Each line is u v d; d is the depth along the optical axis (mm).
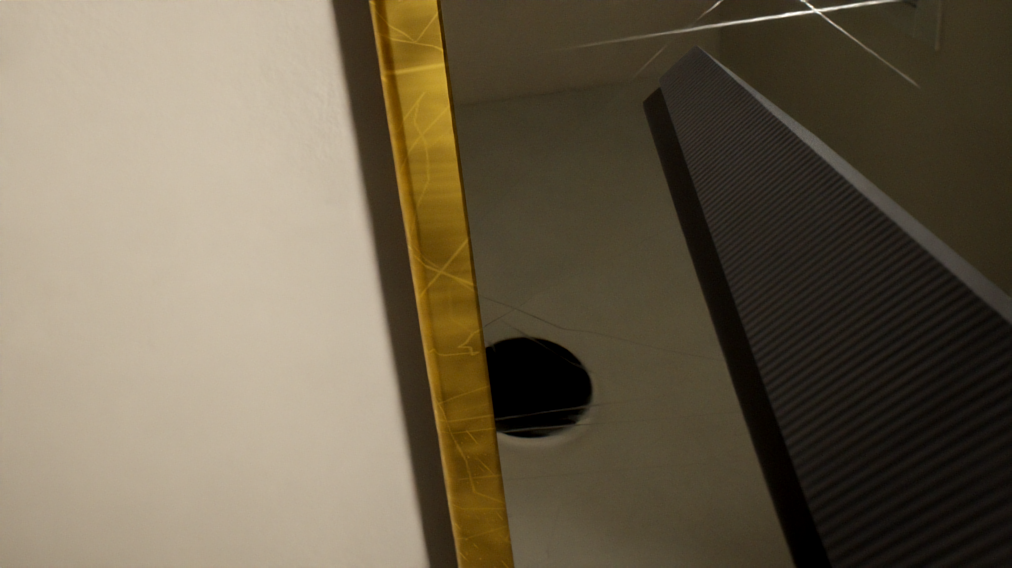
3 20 166
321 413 200
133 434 201
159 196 180
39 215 181
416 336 193
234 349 194
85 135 175
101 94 172
